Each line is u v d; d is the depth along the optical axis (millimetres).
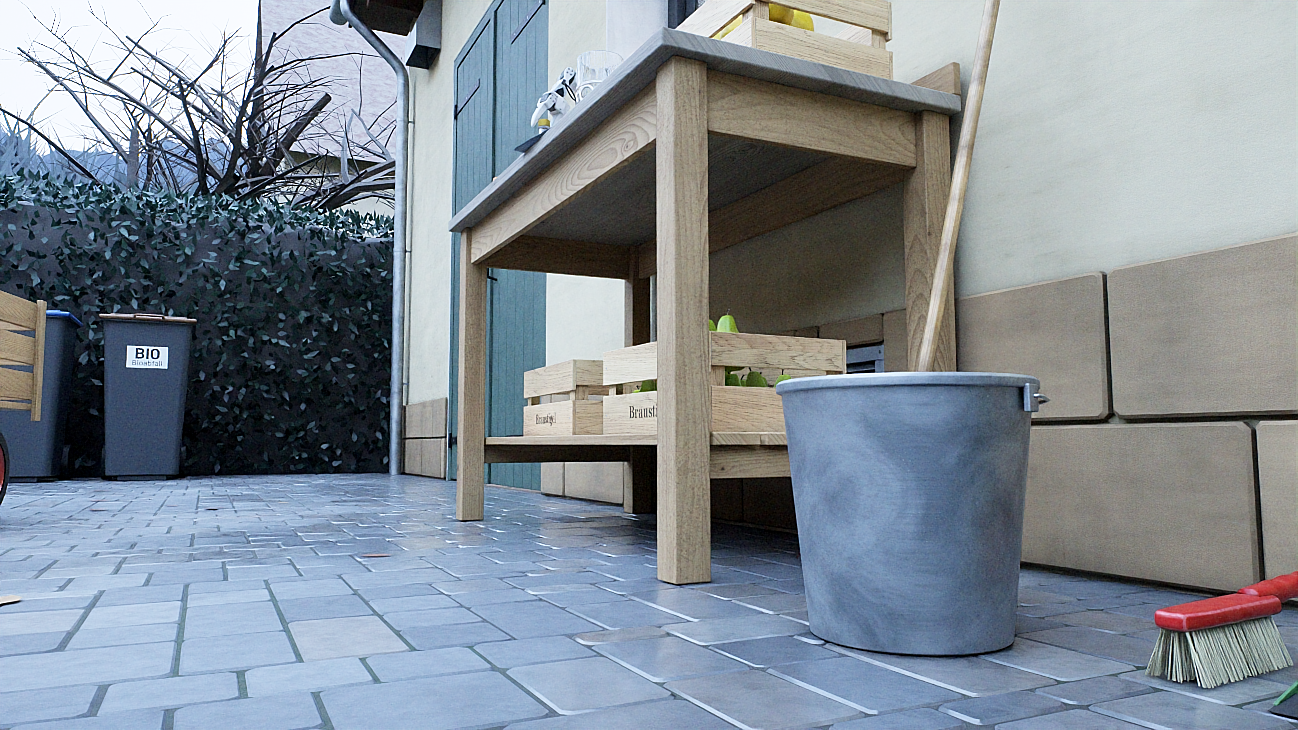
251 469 5797
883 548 859
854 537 875
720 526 2190
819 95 1491
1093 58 1369
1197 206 1216
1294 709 673
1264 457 1110
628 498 2600
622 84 1458
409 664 827
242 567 1482
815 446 907
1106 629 977
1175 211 1243
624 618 1044
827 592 906
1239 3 1175
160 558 1594
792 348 1562
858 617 876
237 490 3908
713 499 2304
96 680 773
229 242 5857
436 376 5234
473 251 2394
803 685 758
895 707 691
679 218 1328
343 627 995
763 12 1474
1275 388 1101
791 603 1135
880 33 1587
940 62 1659
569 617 1052
